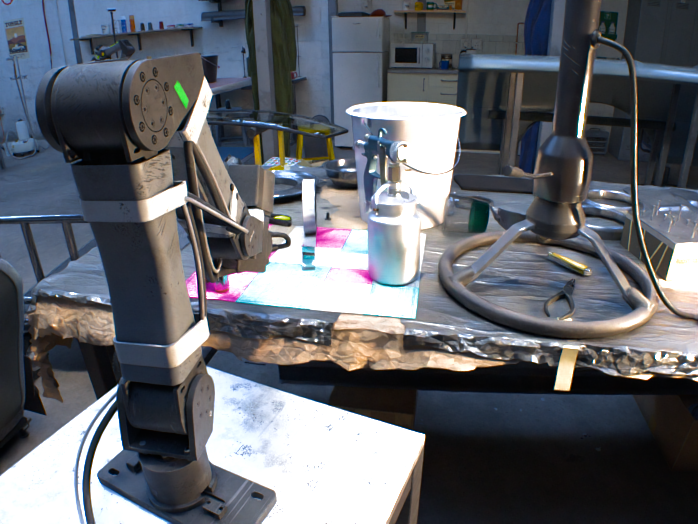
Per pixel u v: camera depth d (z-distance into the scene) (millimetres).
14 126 7078
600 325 709
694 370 676
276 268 957
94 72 307
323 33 5667
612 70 2006
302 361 778
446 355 747
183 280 404
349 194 1393
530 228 826
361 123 1038
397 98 5276
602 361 701
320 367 1519
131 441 437
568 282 869
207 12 5676
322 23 5619
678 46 4543
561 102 745
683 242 855
